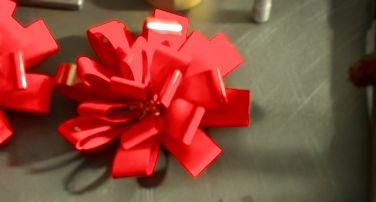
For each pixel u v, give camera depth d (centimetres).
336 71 62.4
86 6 65.7
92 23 65.0
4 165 59.8
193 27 64.6
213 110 59.5
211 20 64.8
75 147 60.3
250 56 63.2
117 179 59.0
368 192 56.2
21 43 60.7
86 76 60.0
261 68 62.7
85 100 60.6
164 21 60.4
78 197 58.5
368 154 59.3
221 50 61.0
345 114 60.8
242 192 58.3
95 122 59.2
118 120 58.0
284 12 64.9
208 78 58.1
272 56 63.2
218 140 60.1
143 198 58.3
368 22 64.2
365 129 60.2
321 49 63.3
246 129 60.5
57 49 62.5
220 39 61.1
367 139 59.8
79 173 59.3
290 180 58.6
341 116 60.7
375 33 62.1
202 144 57.6
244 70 62.7
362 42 63.5
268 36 64.0
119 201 58.3
